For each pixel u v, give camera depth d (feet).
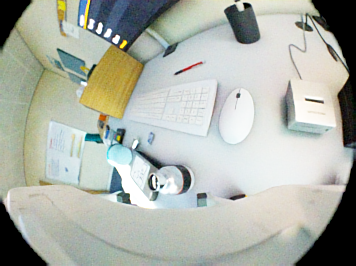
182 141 0.809
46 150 3.875
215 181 0.535
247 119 0.429
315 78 0.176
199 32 1.185
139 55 2.103
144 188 0.817
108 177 7.730
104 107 1.787
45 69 3.143
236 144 0.524
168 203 0.694
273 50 0.419
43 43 1.078
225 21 0.841
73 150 5.567
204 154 0.648
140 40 1.616
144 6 0.592
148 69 1.968
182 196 0.642
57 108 4.507
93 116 6.648
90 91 1.541
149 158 0.987
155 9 0.626
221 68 0.743
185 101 0.856
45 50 1.486
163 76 1.381
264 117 0.441
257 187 0.360
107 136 2.643
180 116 0.835
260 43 0.503
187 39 1.315
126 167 1.329
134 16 0.721
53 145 4.355
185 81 1.012
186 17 0.980
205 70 0.864
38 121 3.386
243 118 0.437
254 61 0.538
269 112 0.424
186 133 0.807
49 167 3.937
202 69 0.895
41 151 3.553
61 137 4.857
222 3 0.601
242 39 0.581
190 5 0.771
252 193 0.365
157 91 1.204
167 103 1.023
